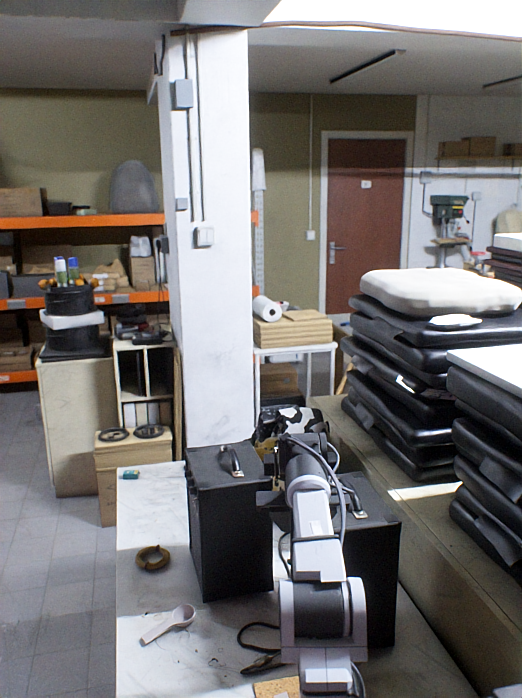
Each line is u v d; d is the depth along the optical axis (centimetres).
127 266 540.8
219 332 288.7
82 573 265.3
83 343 316.7
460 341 135.9
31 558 276.4
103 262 535.2
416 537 125.9
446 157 557.7
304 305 588.9
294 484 77.8
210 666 111.3
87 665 214.7
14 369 485.7
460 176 589.3
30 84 469.9
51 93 490.2
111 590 254.0
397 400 155.0
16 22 242.4
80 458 325.5
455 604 111.9
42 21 241.4
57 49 348.1
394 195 579.5
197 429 299.7
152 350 349.5
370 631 111.6
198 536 127.8
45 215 474.9
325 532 70.9
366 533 105.4
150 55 368.2
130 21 243.2
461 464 122.9
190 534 142.2
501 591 104.9
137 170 480.4
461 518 122.4
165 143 291.1
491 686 102.0
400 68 423.3
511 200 608.6
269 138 538.7
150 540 150.6
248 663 111.8
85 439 323.3
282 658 62.6
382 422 157.6
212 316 285.8
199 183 268.0
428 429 137.6
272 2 219.6
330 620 63.0
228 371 295.1
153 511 163.8
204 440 302.1
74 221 461.4
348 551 105.7
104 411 321.5
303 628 63.1
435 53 373.9
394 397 155.6
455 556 114.7
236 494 121.0
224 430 303.1
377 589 109.3
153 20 244.1
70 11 236.7
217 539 122.7
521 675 93.4
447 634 115.8
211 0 216.1
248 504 122.4
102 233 528.4
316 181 558.6
